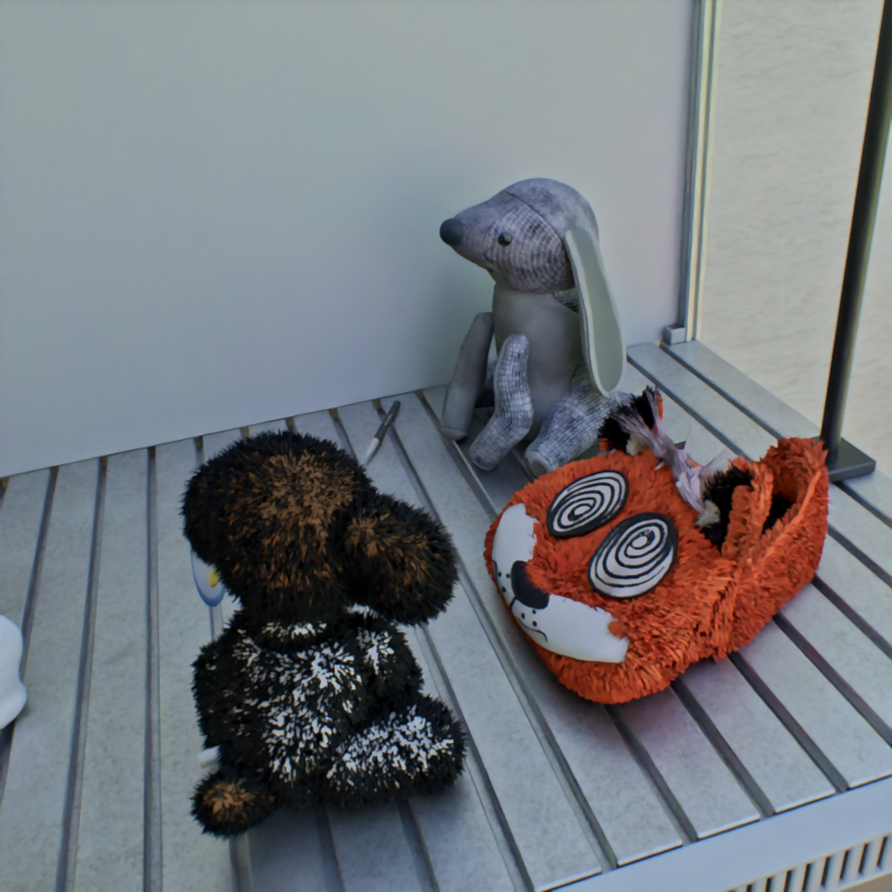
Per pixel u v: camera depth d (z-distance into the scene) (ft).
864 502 2.528
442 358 3.314
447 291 3.193
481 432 2.752
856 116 3.471
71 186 2.687
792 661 2.019
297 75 2.719
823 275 3.784
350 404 3.458
